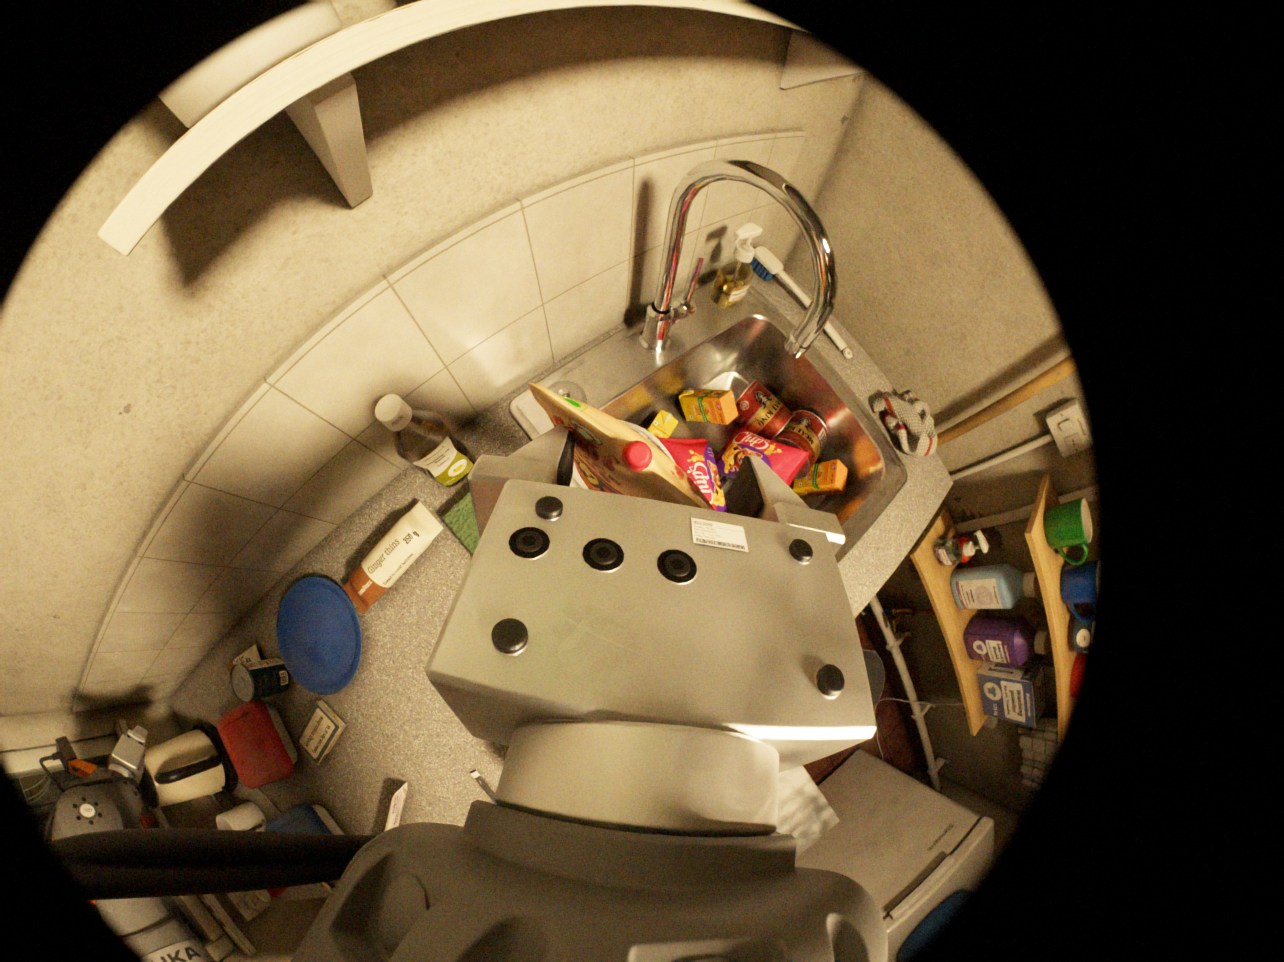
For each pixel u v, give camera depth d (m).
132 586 0.315
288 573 0.583
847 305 0.551
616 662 0.056
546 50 0.120
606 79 0.157
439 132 0.168
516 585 0.067
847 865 0.585
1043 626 0.272
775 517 0.089
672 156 0.259
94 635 0.304
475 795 0.473
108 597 0.294
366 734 0.515
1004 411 0.267
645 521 0.077
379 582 0.495
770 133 0.237
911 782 0.644
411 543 0.491
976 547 0.407
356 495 0.541
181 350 0.192
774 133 0.237
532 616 0.062
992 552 0.428
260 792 0.535
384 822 0.487
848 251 0.447
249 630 0.585
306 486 0.443
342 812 0.501
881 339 0.519
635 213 0.332
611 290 0.455
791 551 0.069
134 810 0.221
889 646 0.906
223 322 0.204
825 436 0.531
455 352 0.411
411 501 0.558
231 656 0.587
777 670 0.052
